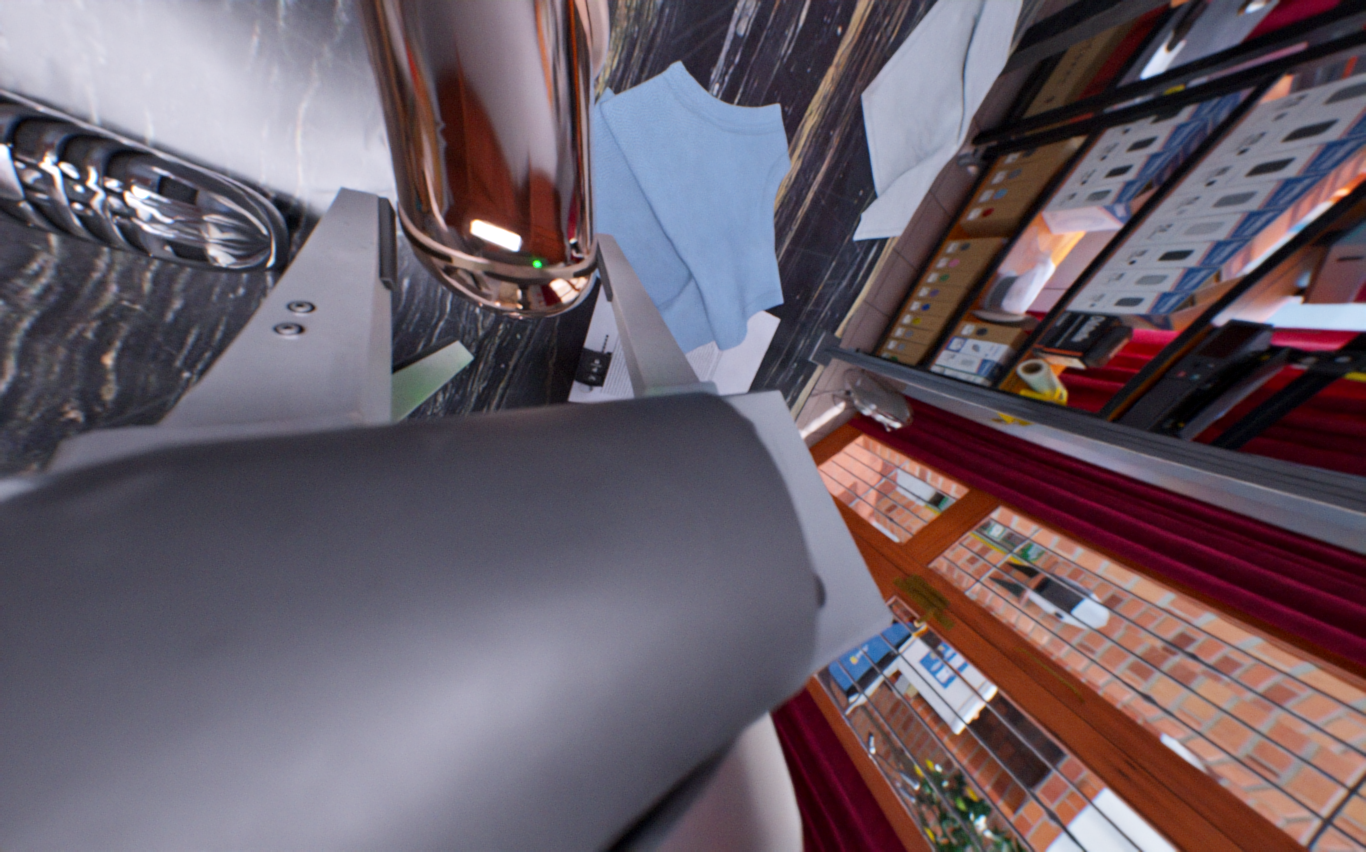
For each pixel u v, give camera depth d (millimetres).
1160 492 1512
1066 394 1700
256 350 69
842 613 57
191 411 62
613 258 120
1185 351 1270
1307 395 1277
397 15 84
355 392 70
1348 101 1205
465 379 361
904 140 504
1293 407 1285
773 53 375
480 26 85
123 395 279
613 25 306
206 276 268
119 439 57
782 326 548
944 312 1756
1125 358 1731
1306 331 1172
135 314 266
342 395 69
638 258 389
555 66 96
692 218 392
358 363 73
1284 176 1224
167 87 239
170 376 282
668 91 339
